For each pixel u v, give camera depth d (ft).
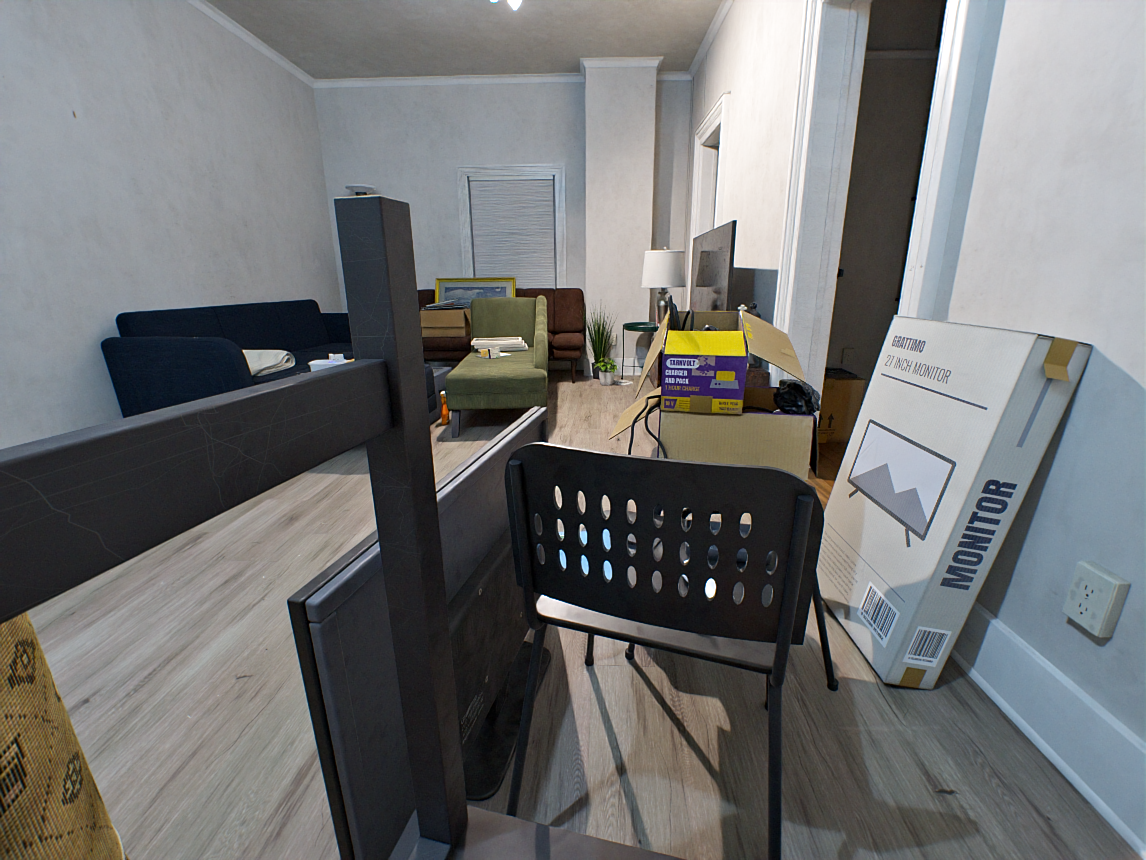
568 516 2.074
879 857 2.690
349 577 1.952
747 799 3.009
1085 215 3.082
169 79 9.850
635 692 3.808
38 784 1.289
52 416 7.689
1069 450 3.197
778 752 2.170
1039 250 3.407
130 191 9.020
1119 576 2.877
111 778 3.150
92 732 3.476
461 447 9.400
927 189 4.411
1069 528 3.196
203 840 2.798
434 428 10.611
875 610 4.010
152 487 0.761
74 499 0.662
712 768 3.206
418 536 1.482
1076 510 3.150
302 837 2.816
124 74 8.871
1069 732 3.107
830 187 6.999
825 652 3.763
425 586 1.539
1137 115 2.772
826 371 9.658
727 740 3.400
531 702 2.561
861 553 4.316
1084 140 3.081
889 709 3.624
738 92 10.255
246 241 12.157
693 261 11.499
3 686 1.227
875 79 10.577
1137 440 2.790
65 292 7.882
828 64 6.609
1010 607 3.651
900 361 4.256
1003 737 3.383
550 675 3.980
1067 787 3.037
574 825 2.876
